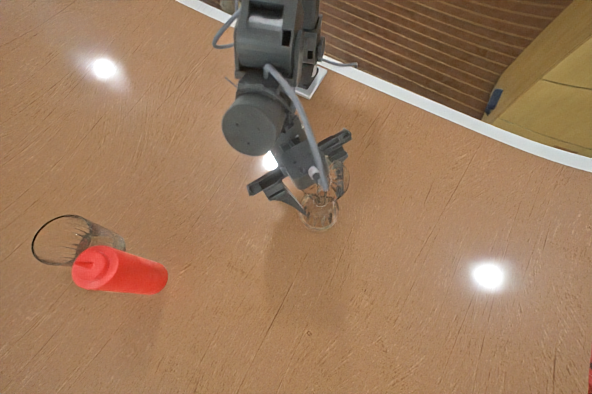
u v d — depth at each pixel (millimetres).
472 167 611
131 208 589
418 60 1701
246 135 344
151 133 641
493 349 509
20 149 629
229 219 581
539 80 1061
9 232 577
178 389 494
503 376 498
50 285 547
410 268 550
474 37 1743
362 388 492
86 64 695
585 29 1013
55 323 528
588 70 998
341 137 453
